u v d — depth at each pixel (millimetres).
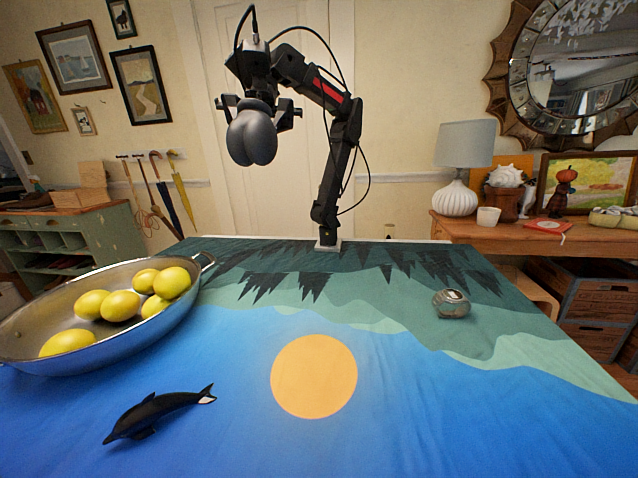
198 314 471
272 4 1163
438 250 687
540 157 1179
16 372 360
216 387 322
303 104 1307
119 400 311
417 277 557
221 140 1469
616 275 1113
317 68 525
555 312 1049
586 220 1018
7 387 336
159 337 396
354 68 1190
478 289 500
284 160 1455
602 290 1013
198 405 300
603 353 1119
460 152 974
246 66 403
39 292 1880
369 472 230
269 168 1493
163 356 377
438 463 233
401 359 349
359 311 455
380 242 765
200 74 1324
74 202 1500
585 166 1055
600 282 996
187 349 388
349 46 1141
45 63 1500
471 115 1169
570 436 247
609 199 1060
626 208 948
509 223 1035
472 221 1086
